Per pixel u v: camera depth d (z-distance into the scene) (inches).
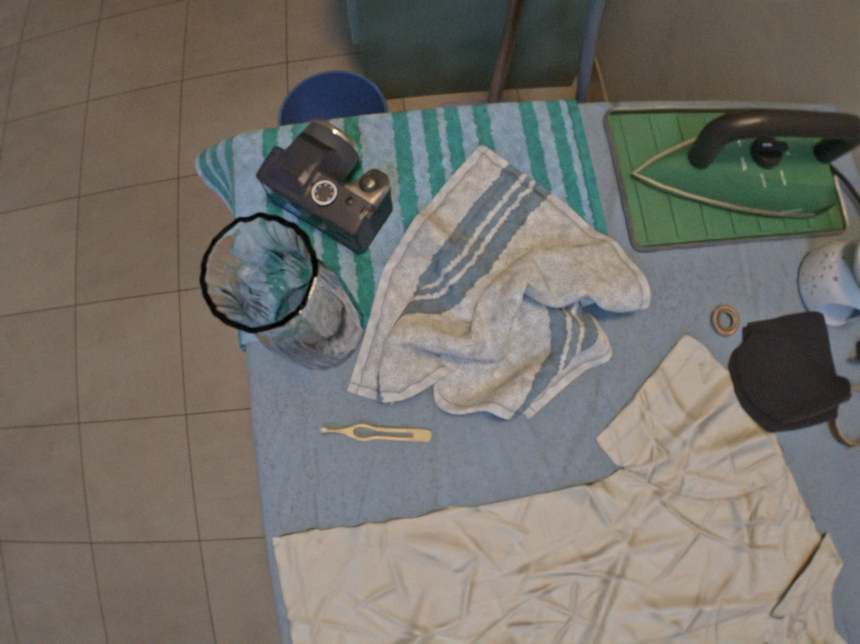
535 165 21.29
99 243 53.64
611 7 47.95
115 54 57.60
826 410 19.15
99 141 55.62
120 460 50.00
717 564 18.89
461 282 19.50
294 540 18.80
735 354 20.28
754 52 28.96
